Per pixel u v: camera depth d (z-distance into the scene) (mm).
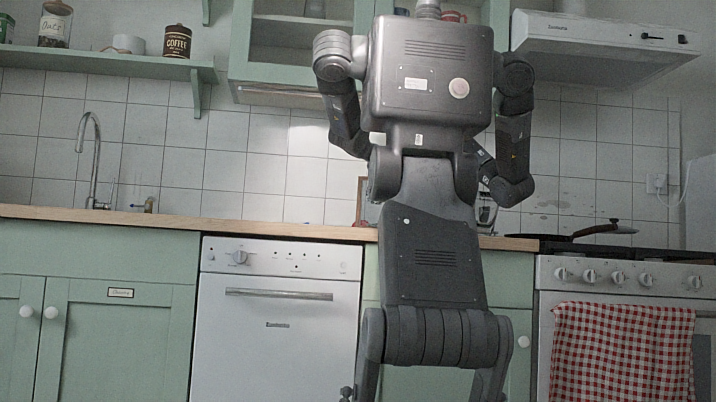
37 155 2327
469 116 1475
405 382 1810
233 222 1774
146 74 2347
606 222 2516
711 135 2613
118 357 1740
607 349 1774
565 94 2558
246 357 1761
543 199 2500
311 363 1777
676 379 1778
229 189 2383
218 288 1775
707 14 2673
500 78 1563
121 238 1768
